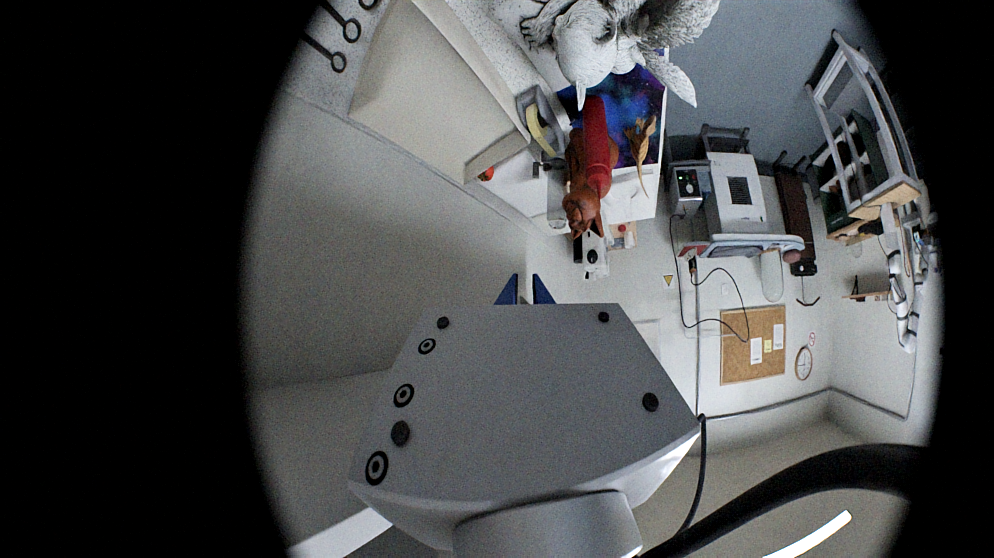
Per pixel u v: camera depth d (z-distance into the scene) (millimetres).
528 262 863
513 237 748
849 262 737
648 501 1206
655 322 1746
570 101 323
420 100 203
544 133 344
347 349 163
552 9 113
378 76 105
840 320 910
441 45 138
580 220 423
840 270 883
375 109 143
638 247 1815
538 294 149
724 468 1273
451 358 56
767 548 471
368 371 205
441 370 51
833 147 372
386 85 130
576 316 94
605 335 86
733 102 874
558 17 114
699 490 73
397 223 276
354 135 128
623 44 131
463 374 53
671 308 1712
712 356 1576
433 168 346
